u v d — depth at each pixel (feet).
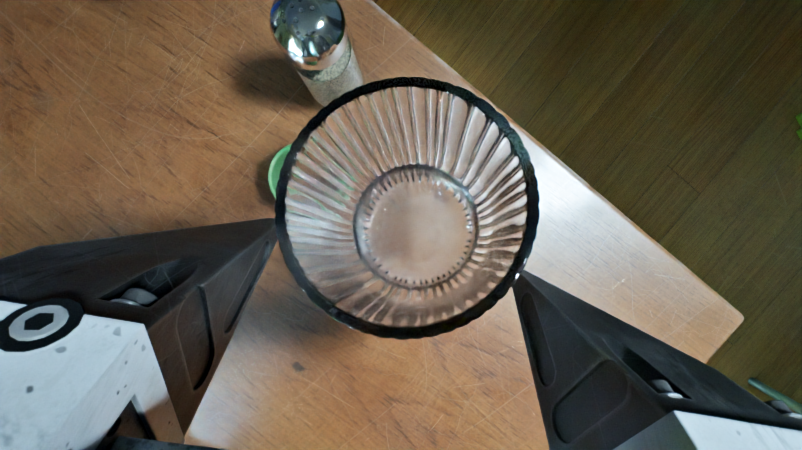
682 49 3.151
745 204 3.308
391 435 0.802
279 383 0.782
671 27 3.129
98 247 0.212
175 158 0.728
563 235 0.769
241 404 0.784
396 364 0.786
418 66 0.725
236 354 0.773
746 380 3.484
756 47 3.169
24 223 0.731
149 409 0.169
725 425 0.179
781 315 3.428
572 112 3.176
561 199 0.761
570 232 0.769
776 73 3.198
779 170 3.286
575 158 3.217
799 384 3.506
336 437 0.799
